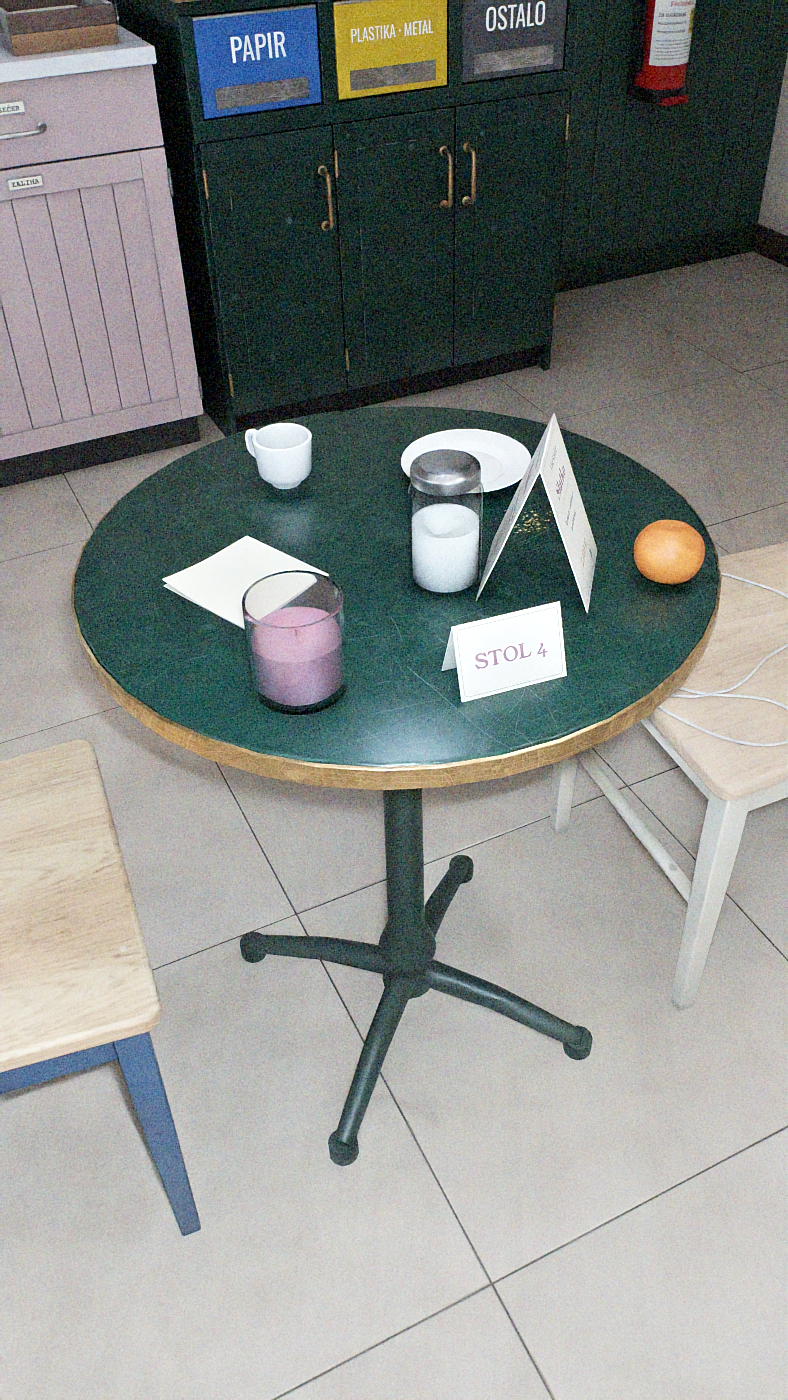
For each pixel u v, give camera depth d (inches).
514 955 64.79
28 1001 41.86
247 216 99.10
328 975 64.10
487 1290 50.83
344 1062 59.79
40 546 99.20
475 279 112.73
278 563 42.65
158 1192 54.65
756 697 53.93
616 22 124.73
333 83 95.94
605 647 38.46
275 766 34.95
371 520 45.06
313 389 112.05
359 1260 51.99
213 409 114.96
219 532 44.62
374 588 41.44
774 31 133.97
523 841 71.45
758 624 58.52
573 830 72.07
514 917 66.88
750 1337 49.11
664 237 144.12
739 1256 51.72
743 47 133.42
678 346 128.54
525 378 123.00
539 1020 59.14
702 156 139.62
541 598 40.73
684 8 119.98
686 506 45.34
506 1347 49.02
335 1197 54.27
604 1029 60.96
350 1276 51.46
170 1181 49.50
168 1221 53.56
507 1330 49.54
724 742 51.75
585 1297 50.51
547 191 110.76
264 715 36.16
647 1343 49.02
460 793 74.83
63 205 93.02
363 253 105.88
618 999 62.38
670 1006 61.96
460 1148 56.01
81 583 42.11
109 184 93.65
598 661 37.89
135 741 79.45
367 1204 53.97
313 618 36.50
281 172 98.19
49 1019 41.25
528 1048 60.18
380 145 100.67
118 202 94.77
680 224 144.04
